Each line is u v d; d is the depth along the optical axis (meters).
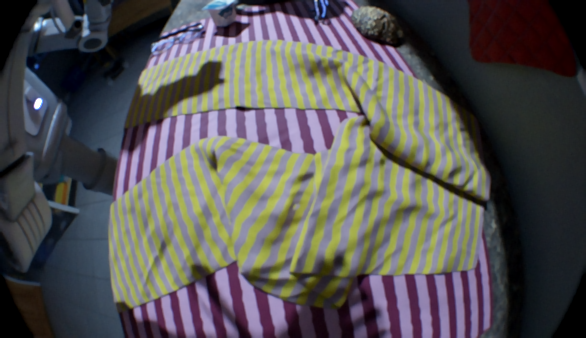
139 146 0.235
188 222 0.194
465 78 0.239
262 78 0.260
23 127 0.051
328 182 0.181
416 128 0.222
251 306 0.165
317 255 0.162
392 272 0.168
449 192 0.193
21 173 0.052
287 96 0.246
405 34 0.308
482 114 0.225
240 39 0.305
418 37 0.307
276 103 0.243
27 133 0.116
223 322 0.158
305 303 0.161
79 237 1.044
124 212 0.199
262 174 0.207
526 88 0.127
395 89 0.247
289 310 0.163
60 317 0.701
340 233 0.170
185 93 0.260
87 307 0.827
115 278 0.168
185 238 0.188
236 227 0.169
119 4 1.197
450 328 0.138
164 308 0.161
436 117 0.230
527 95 0.129
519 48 0.101
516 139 0.167
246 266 0.160
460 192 0.192
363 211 0.178
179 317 0.158
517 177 0.173
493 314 0.131
